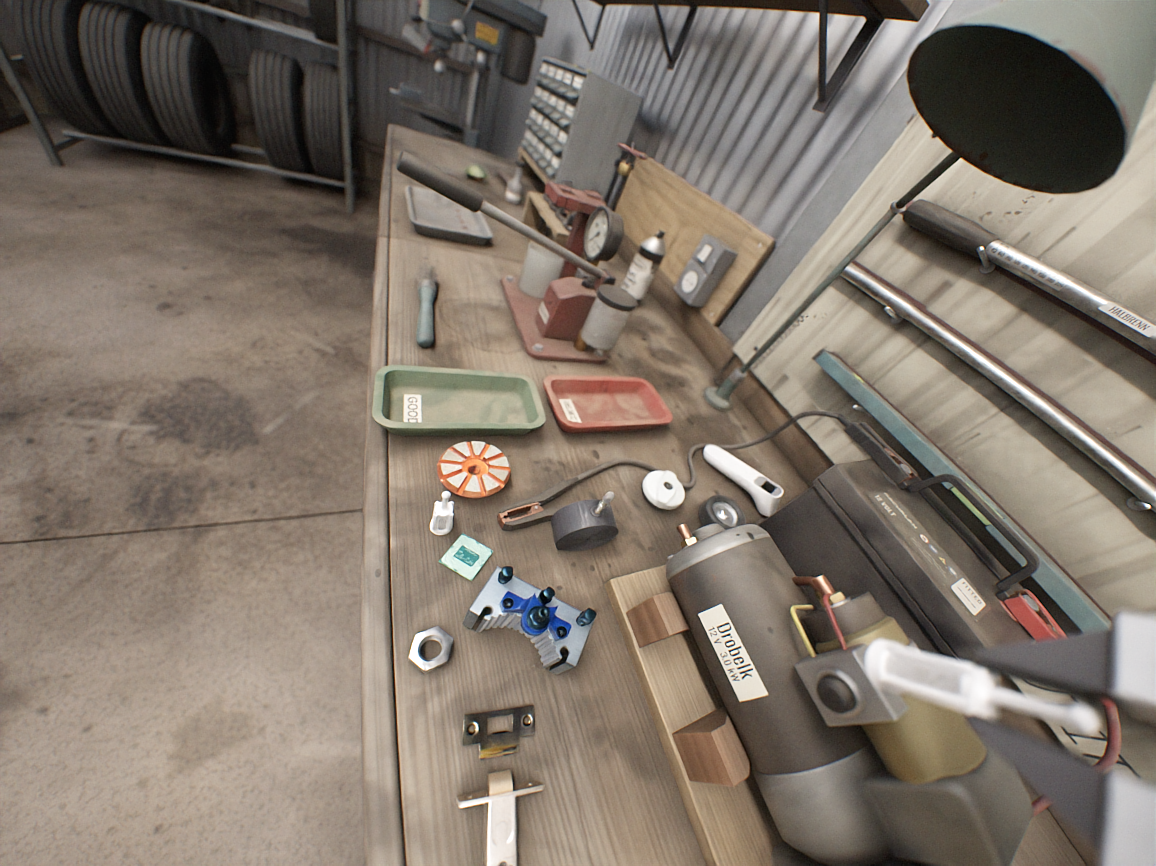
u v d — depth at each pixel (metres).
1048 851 0.338
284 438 1.297
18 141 1.929
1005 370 0.404
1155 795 0.074
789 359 0.670
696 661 0.349
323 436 1.358
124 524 0.953
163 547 0.953
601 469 0.496
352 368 1.633
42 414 1.050
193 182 2.240
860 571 0.390
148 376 1.265
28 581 0.799
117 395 1.178
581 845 0.245
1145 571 0.316
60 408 1.082
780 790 0.233
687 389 0.742
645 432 0.598
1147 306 0.313
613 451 0.541
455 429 0.428
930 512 0.416
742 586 0.293
